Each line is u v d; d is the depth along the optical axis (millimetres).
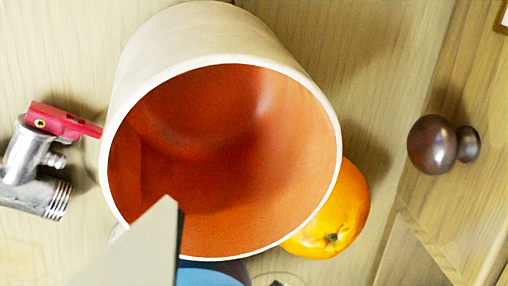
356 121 239
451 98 209
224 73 210
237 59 124
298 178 176
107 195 138
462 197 202
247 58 125
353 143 246
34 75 195
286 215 169
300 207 166
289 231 162
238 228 174
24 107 201
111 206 140
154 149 211
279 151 200
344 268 297
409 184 245
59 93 201
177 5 179
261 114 223
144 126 212
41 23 184
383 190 268
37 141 192
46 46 189
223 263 204
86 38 191
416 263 296
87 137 214
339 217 205
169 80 206
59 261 248
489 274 190
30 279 250
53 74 196
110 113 135
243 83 214
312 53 215
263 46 138
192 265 194
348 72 224
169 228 52
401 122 246
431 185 225
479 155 191
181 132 221
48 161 202
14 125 204
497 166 181
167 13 174
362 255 294
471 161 195
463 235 202
